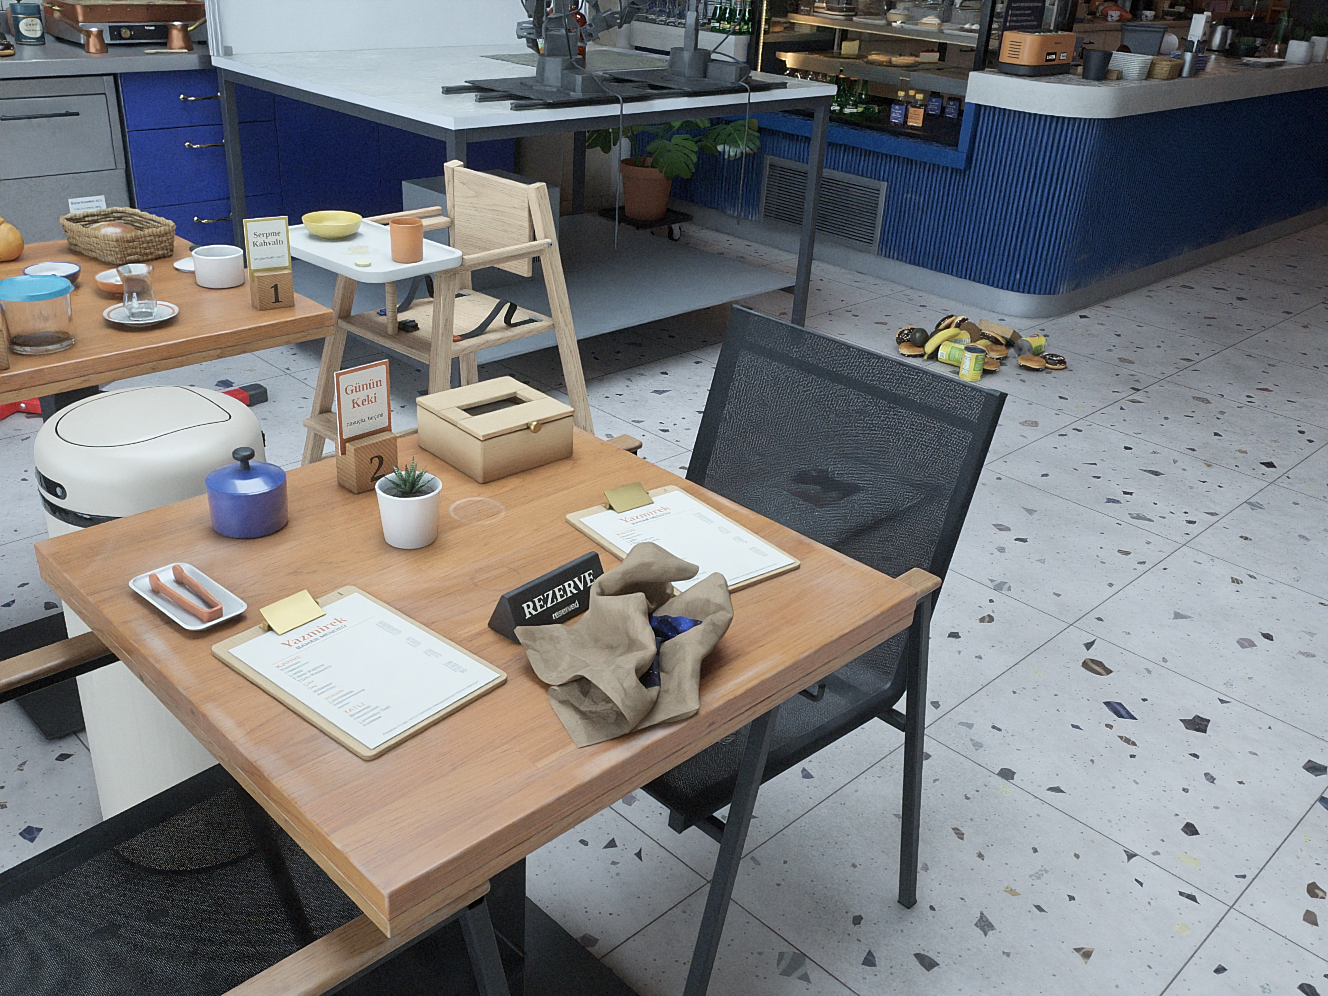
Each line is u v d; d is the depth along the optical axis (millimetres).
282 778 968
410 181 3954
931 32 4961
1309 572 2984
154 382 3664
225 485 1296
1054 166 4543
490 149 4704
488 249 2642
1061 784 2184
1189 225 5446
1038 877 1966
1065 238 4668
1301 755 2305
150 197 3835
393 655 1120
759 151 5478
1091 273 4896
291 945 1199
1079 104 4393
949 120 5384
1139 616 2742
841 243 5273
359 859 893
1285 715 2422
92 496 1570
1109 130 4567
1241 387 4202
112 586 1214
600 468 1535
